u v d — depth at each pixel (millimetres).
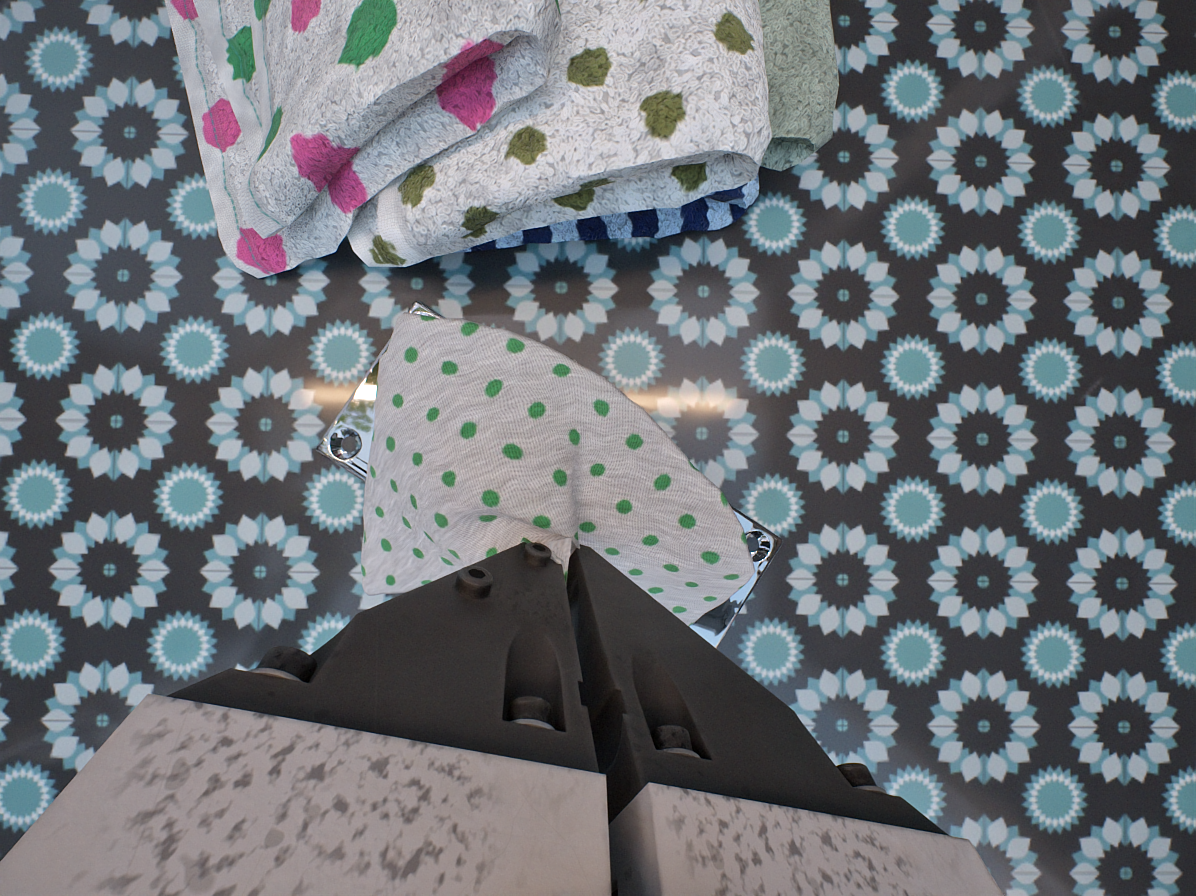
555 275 160
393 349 110
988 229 164
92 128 158
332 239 143
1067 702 160
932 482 161
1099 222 165
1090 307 164
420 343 106
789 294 161
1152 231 165
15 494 154
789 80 124
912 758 158
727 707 63
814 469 160
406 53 95
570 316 160
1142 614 161
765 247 162
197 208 158
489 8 89
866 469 160
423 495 103
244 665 154
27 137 157
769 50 124
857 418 161
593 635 74
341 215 135
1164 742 160
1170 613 161
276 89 127
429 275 159
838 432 161
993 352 163
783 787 51
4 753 151
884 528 160
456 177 116
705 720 59
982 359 162
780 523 159
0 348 155
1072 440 162
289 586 155
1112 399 163
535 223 131
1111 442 163
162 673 153
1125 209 165
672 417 159
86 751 152
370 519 130
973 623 160
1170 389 164
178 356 156
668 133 104
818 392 161
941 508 161
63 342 155
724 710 62
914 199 163
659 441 106
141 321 156
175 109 158
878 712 158
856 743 158
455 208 118
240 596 154
